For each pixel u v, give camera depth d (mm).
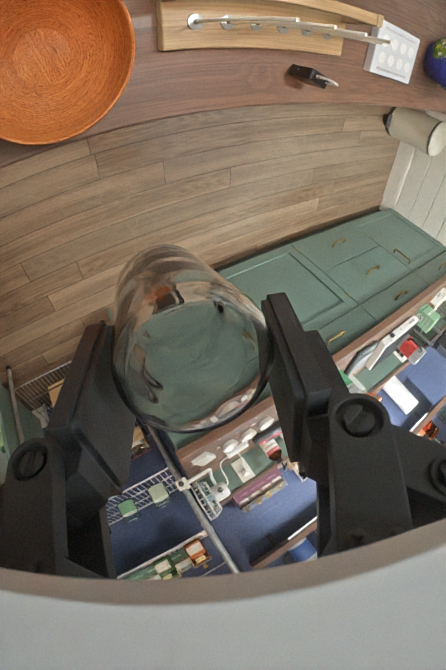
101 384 74
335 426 53
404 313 1464
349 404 59
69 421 58
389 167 2052
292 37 230
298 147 1487
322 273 1705
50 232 1086
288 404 68
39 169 896
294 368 64
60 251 1169
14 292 1149
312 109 1345
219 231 1620
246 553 1296
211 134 1188
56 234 1108
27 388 1547
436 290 1624
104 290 1450
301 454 70
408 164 1939
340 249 1858
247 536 1350
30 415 1523
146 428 1694
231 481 1390
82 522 60
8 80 144
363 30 262
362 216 2274
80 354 75
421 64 341
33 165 873
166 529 1356
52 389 1418
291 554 1206
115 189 1132
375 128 1671
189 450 1033
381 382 1728
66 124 177
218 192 1435
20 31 125
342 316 1510
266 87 273
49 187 964
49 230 1078
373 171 1981
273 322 78
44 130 171
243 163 1387
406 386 1894
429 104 420
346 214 2174
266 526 1383
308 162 1603
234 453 1294
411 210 2118
